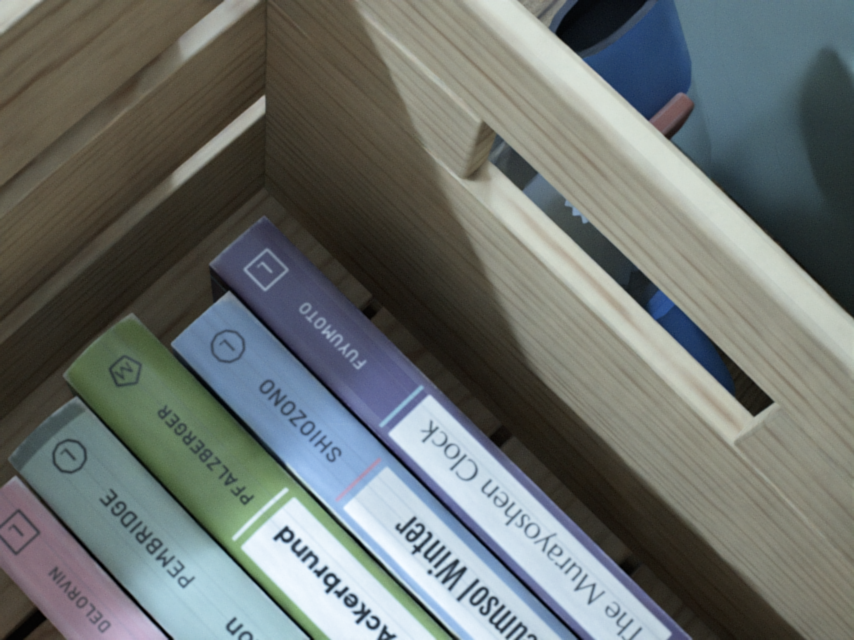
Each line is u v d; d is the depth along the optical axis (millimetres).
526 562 458
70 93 406
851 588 440
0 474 574
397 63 421
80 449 452
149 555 445
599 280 445
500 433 613
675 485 495
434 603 451
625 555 590
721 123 760
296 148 547
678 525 522
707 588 548
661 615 457
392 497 459
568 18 546
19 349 534
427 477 463
